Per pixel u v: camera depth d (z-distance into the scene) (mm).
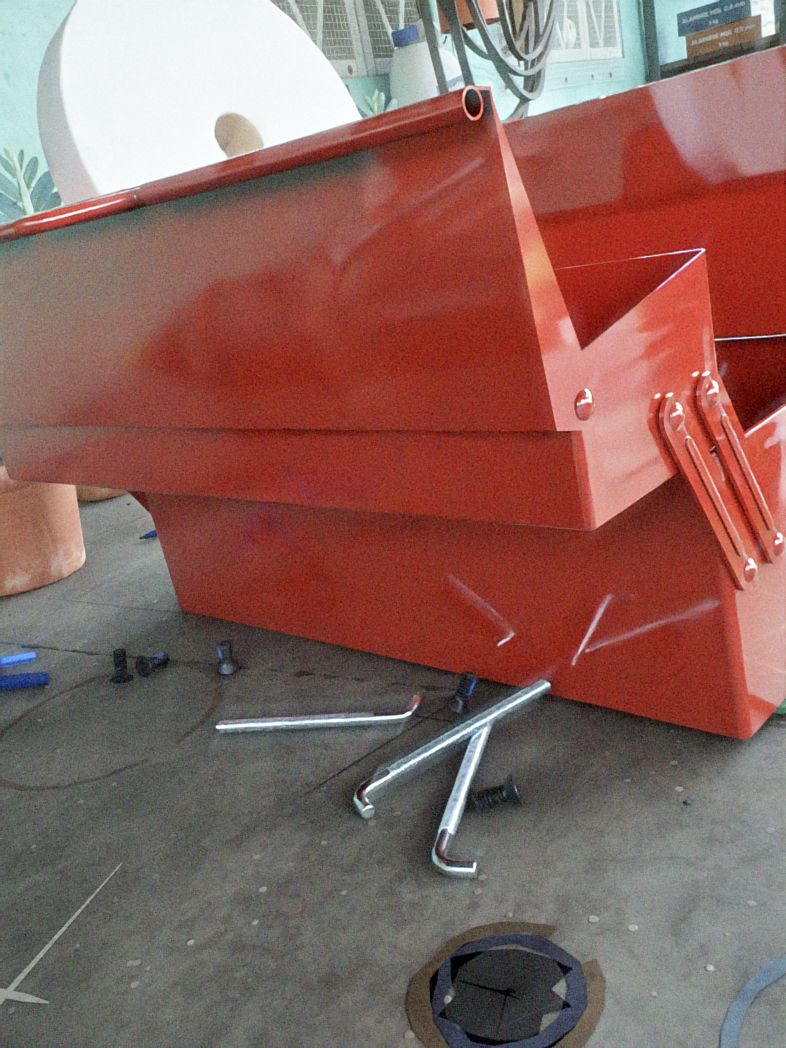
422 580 437
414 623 452
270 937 314
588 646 386
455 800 351
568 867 316
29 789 432
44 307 401
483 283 252
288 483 360
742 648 344
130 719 474
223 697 476
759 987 261
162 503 562
